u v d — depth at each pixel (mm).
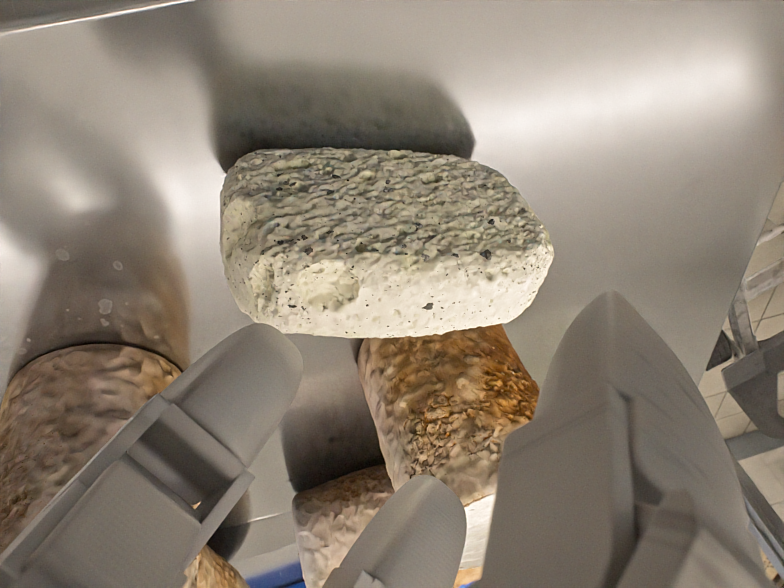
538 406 77
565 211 261
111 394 225
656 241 290
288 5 178
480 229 186
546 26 204
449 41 198
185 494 134
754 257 1867
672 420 67
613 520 50
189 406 127
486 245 180
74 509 100
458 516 156
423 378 244
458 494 212
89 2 168
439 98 211
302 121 203
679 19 215
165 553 106
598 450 58
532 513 58
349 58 193
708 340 360
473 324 187
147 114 188
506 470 67
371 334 176
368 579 136
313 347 275
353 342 280
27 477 199
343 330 172
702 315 341
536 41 206
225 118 195
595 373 69
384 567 139
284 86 194
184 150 199
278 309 165
